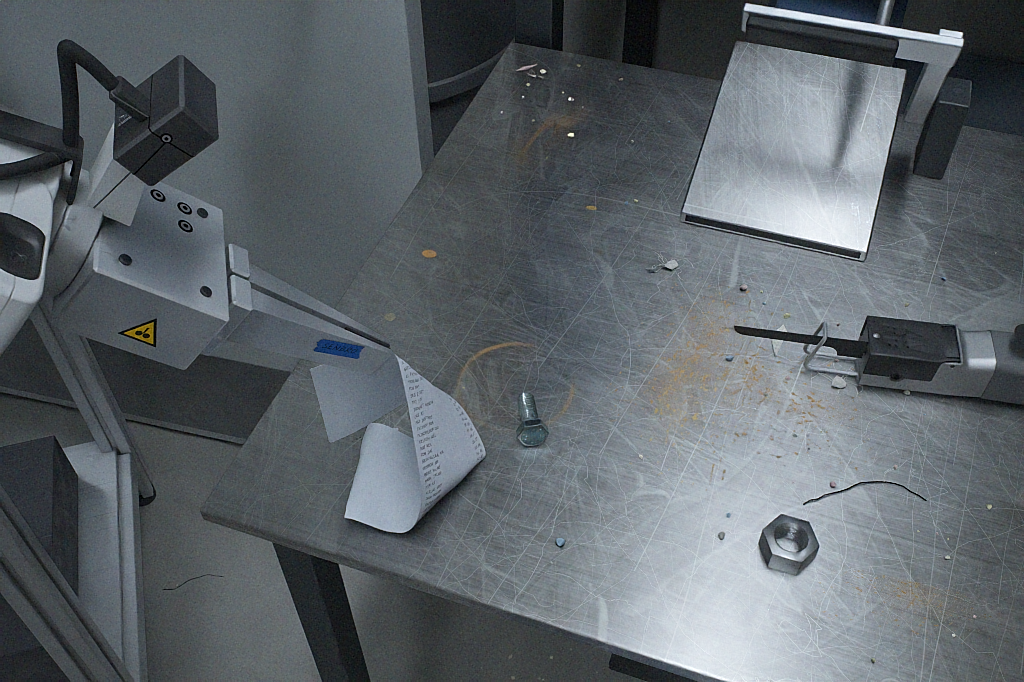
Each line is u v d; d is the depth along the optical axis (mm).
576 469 667
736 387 713
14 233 418
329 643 818
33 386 1698
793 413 696
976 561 618
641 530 635
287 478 664
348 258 1266
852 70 873
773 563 611
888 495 651
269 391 1526
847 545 626
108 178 455
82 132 1225
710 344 740
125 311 476
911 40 724
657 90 959
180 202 527
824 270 791
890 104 849
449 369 727
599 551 625
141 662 1285
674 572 615
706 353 734
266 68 1081
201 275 502
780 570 614
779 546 608
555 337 747
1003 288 776
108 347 1553
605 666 1411
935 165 856
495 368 727
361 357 591
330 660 845
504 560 622
